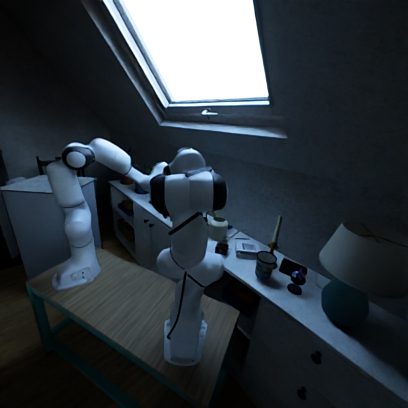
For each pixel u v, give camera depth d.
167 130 1.641
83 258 1.023
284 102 0.769
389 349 0.680
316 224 0.993
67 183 0.874
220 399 1.075
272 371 0.890
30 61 2.221
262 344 0.905
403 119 0.575
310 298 0.851
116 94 1.761
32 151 2.464
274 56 0.750
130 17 1.252
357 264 0.613
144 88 1.484
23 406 0.999
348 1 0.476
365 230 0.745
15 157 2.383
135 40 1.245
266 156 1.080
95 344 1.278
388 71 0.521
